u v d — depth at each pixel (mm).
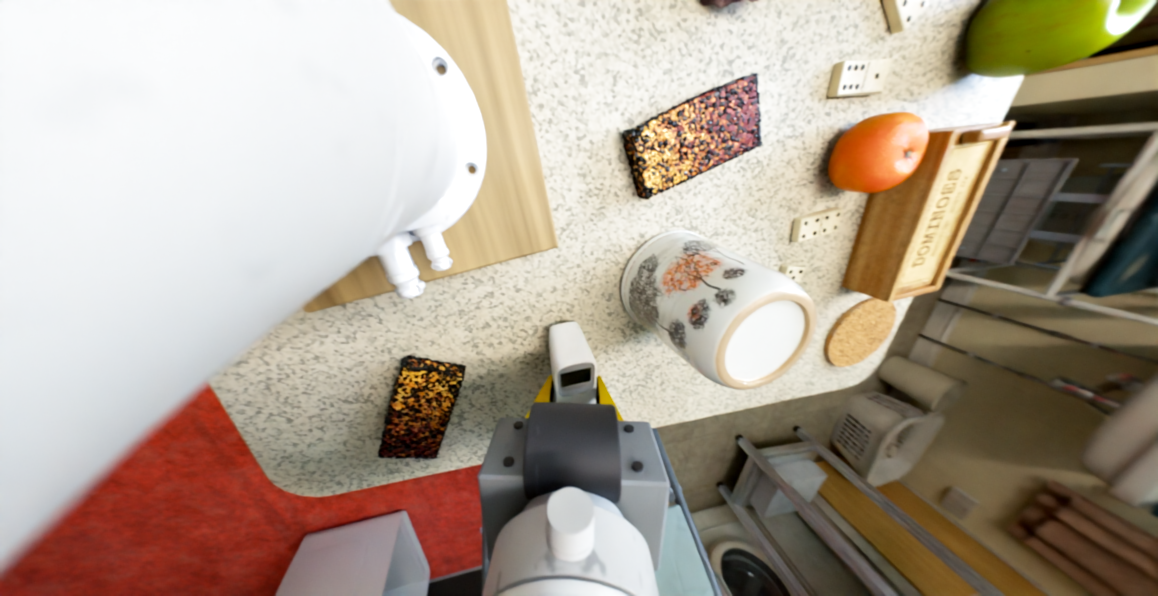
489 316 262
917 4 229
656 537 158
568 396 267
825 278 335
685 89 225
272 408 251
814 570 1577
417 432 272
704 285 192
